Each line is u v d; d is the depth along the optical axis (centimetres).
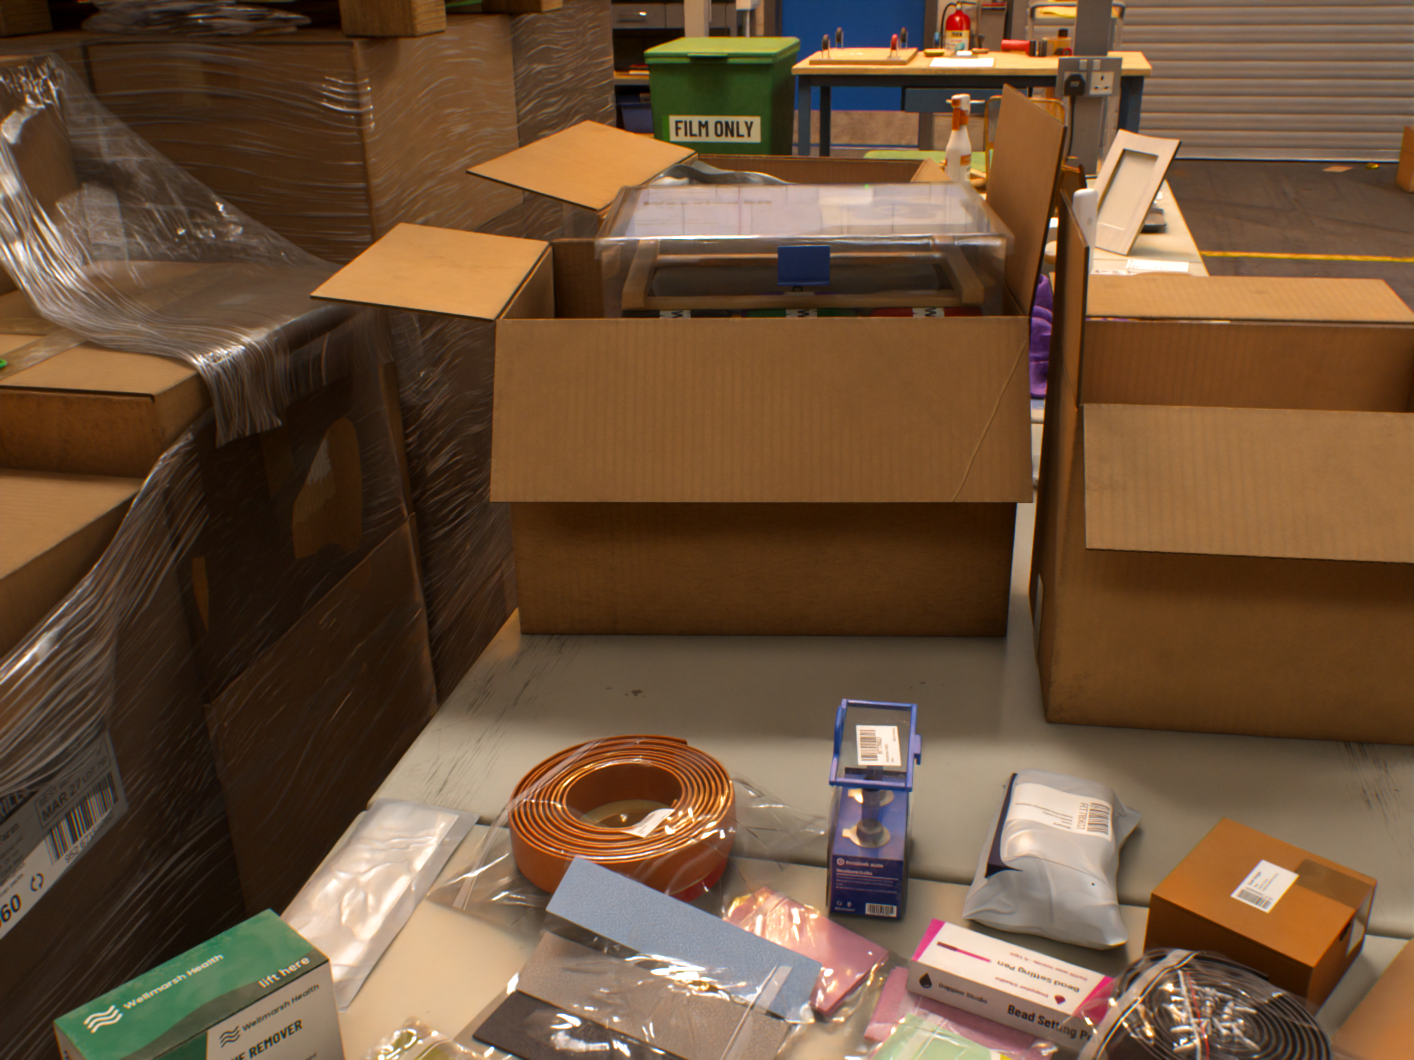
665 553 117.4
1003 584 117.2
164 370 112.7
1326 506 89.7
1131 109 456.7
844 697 110.6
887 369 106.9
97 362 115.1
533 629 121.0
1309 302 116.8
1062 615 102.5
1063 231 106.9
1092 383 117.7
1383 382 114.0
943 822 95.1
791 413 106.8
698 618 119.8
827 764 101.9
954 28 783.9
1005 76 461.5
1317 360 114.1
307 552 132.6
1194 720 104.4
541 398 107.8
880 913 85.5
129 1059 66.5
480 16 196.1
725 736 105.6
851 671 114.4
